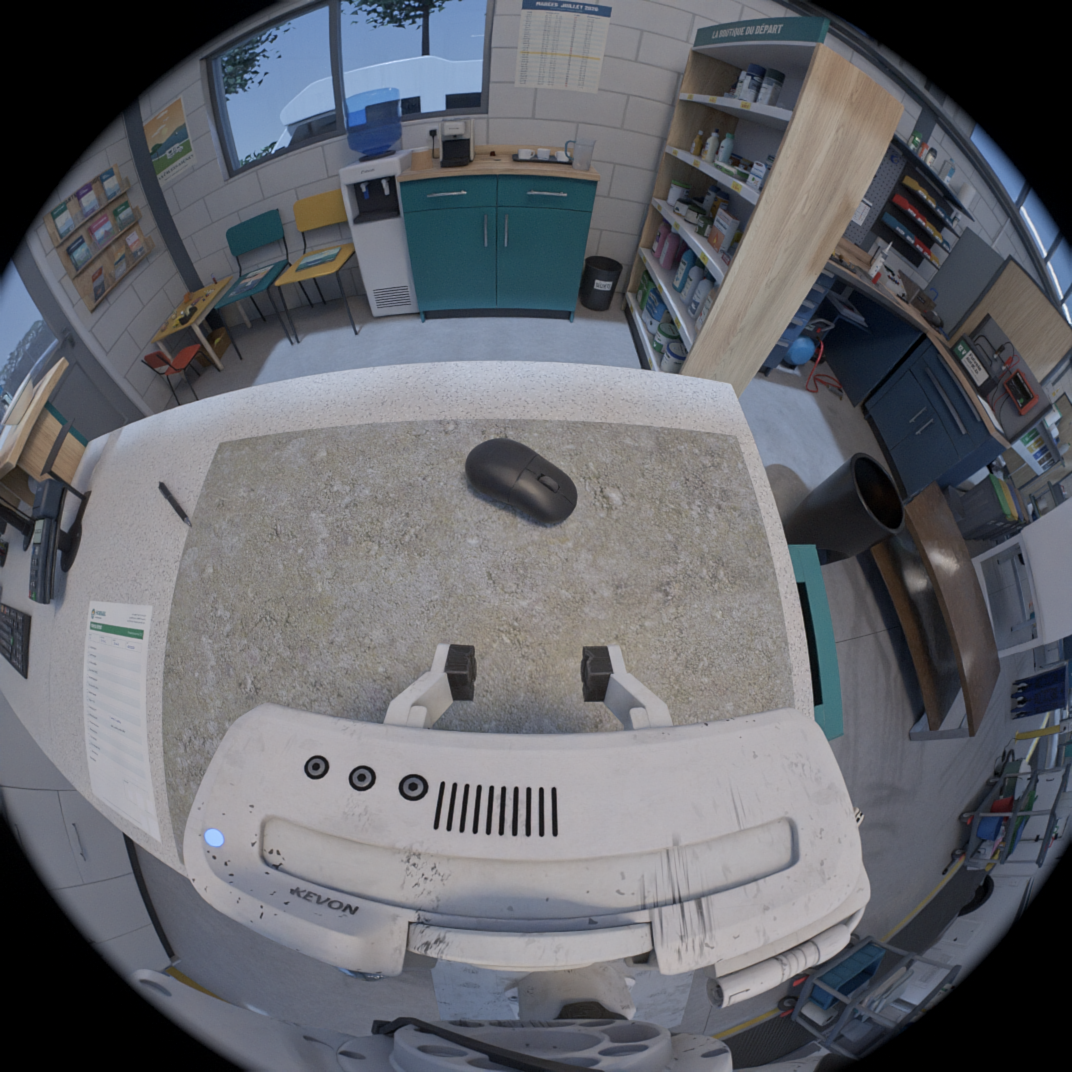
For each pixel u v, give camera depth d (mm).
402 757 86
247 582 289
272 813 61
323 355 1645
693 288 1218
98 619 235
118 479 314
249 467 336
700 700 287
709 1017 513
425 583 307
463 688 131
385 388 391
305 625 282
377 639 285
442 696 127
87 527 276
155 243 805
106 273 533
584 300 1889
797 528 1275
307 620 284
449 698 132
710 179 1070
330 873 54
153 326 1139
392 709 108
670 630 309
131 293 824
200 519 306
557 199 1136
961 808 838
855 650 1255
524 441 371
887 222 942
